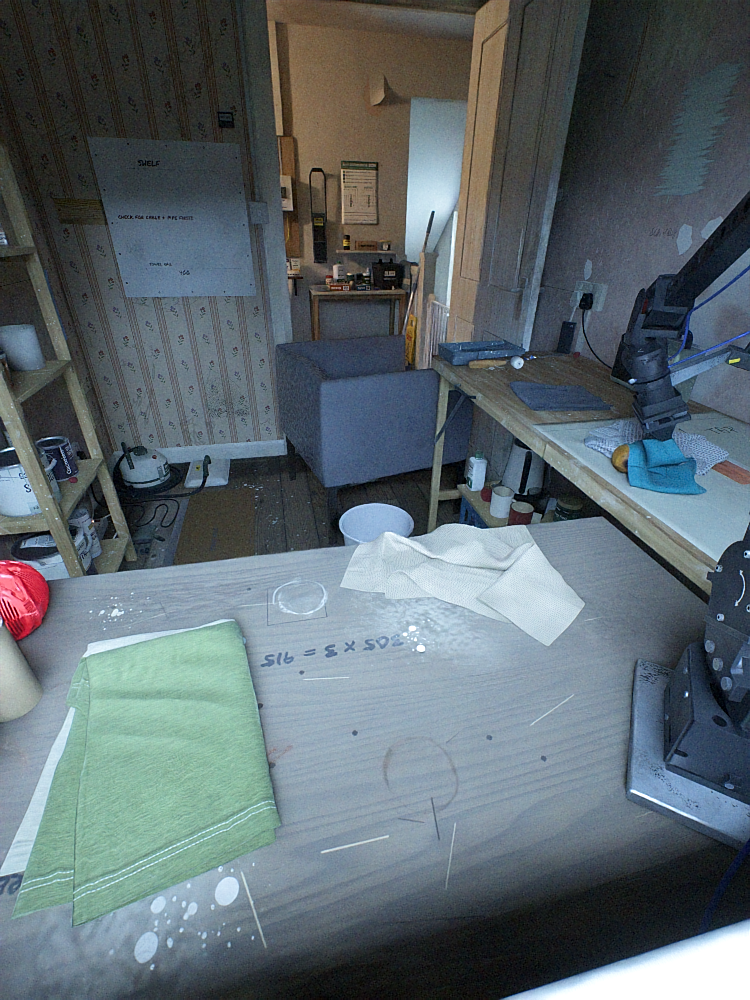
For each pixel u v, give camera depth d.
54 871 0.327
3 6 1.706
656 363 0.776
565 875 0.337
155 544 2.027
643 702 0.444
